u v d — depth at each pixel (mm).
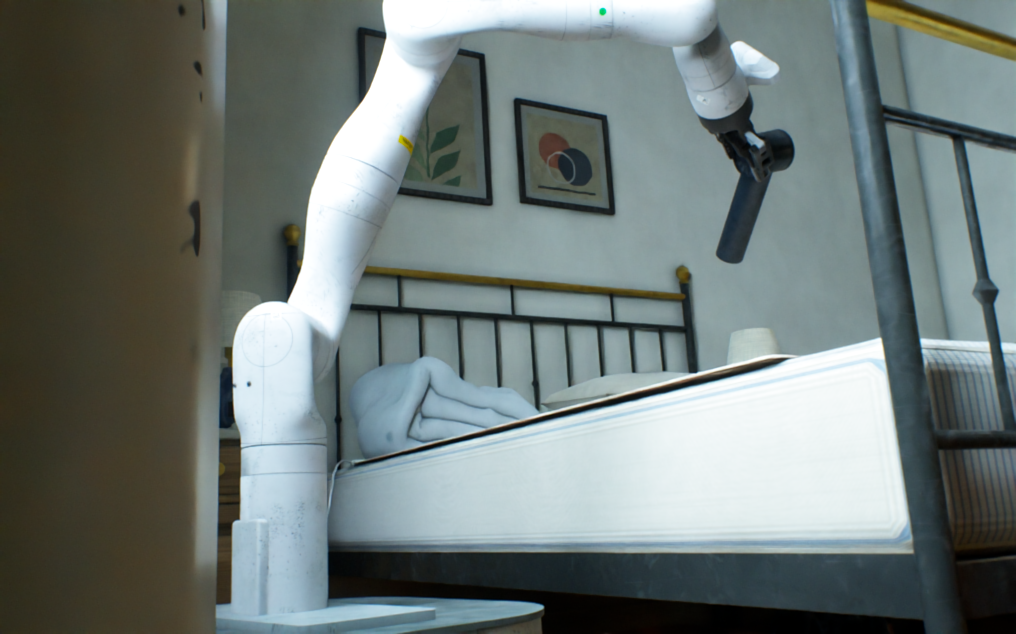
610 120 3403
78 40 64
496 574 1446
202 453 69
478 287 2971
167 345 65
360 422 2464
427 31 1031
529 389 2974
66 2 64
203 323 70
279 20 2852
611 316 3166
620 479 1216
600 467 1259
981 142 922
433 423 2438
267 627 830
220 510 2084
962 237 4023
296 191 2749
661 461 1141
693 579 1029
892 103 4246
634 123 3457
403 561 1790
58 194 60
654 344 3260
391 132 1048
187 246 67
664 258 3374
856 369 885
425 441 2426
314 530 954
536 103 3229
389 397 2491
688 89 1194
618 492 1218
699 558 1023
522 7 1045
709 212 3535
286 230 2664
